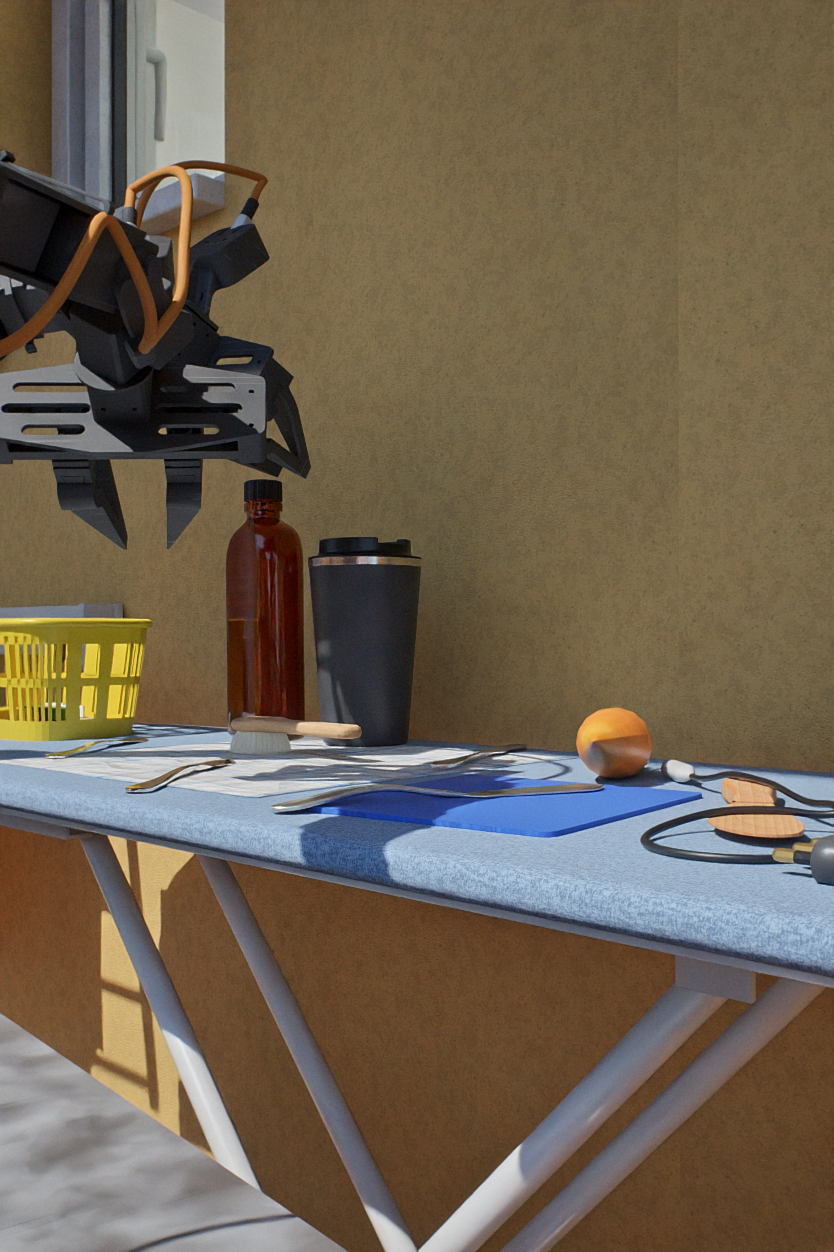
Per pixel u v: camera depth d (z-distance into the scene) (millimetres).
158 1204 569
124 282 552
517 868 455
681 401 871
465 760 802
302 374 1166
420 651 1054
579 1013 934
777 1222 818
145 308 540
